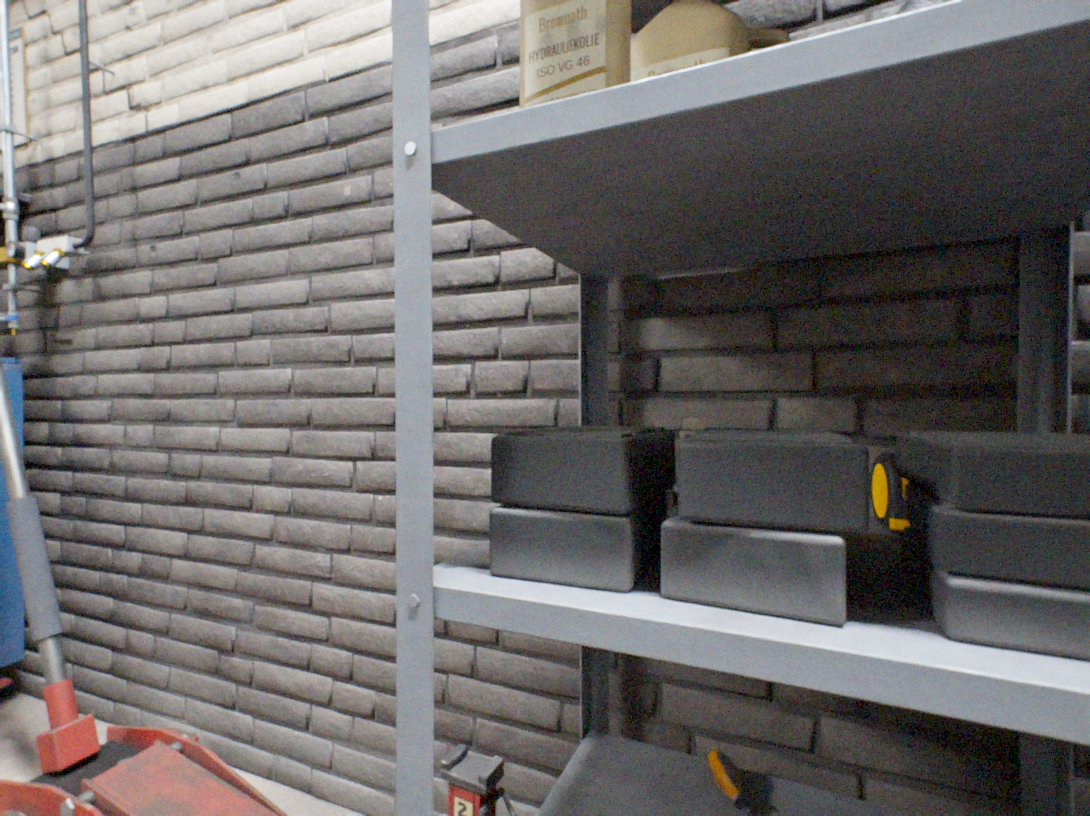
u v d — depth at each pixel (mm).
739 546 393
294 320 1184
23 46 1555
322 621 1163
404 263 458
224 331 1269
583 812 708
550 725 956
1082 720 294
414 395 456
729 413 832
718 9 635
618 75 498
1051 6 296
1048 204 556
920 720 742
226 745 1279
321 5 1139
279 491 1208
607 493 430
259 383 1226
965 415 718
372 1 1090
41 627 1136
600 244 678
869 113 375
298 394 1185
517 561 462
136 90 1376
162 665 1372
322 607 1160
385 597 1096
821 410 783
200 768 1061
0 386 1214
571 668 941
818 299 787
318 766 1174
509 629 428
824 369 780
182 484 1332
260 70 1214
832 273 775
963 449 348
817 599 372
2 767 1297
